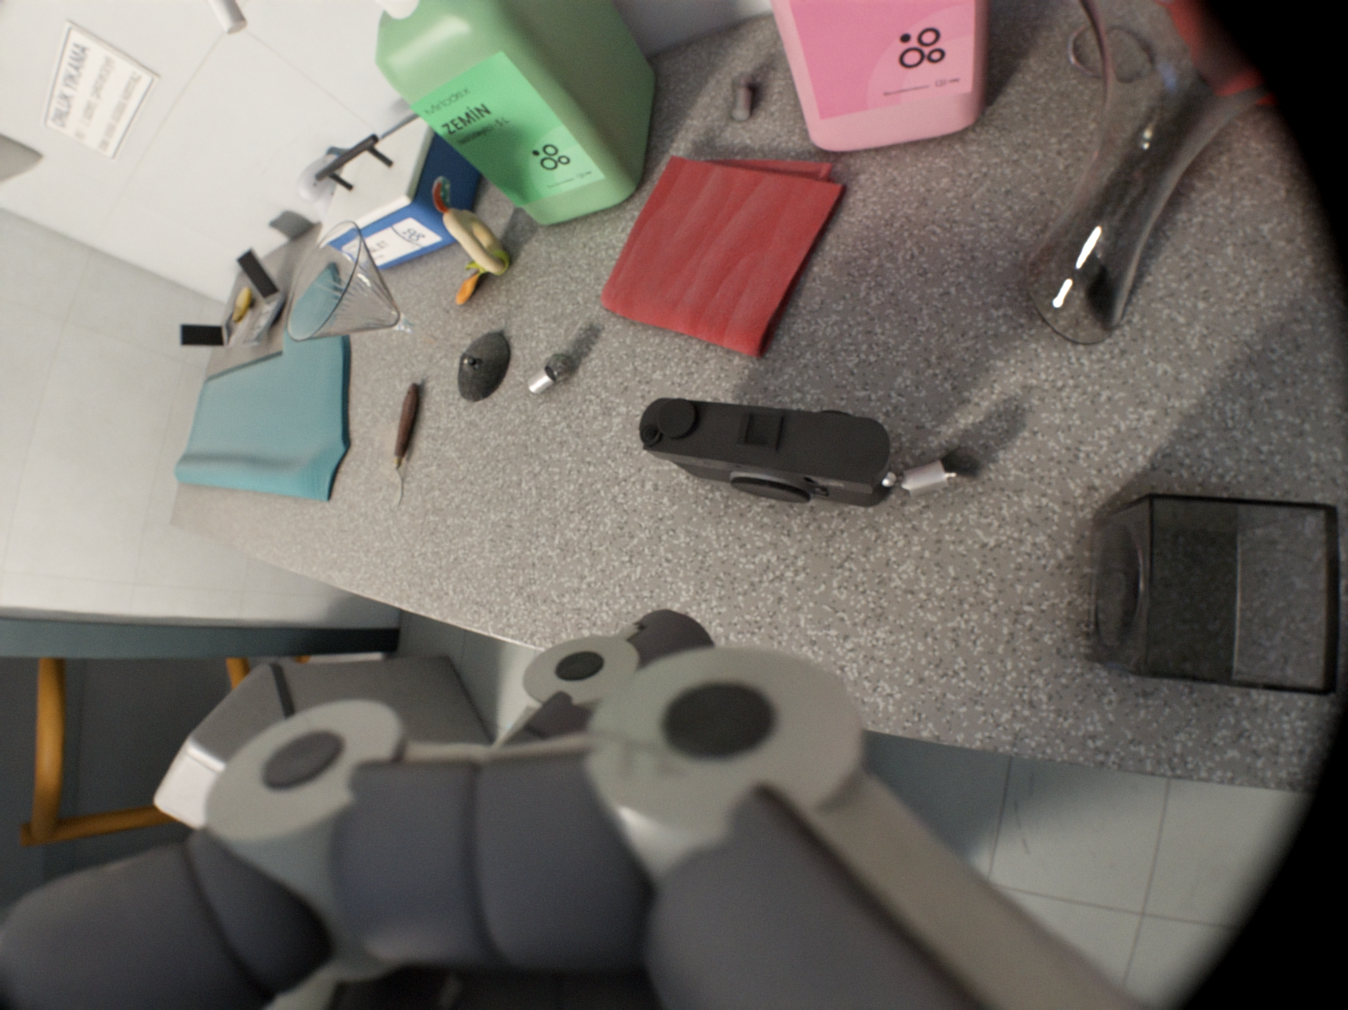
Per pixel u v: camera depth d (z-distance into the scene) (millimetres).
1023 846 775
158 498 1157
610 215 458
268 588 1422
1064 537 234
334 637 1595
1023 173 271
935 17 219
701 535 351
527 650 1501
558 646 115
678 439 286
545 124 358
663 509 371
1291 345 177
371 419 602
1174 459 208
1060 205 257
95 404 1019
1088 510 229
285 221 869
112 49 464
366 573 548
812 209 339
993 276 275
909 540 279
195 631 1225
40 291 893
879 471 226
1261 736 161
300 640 1492
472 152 396
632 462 393
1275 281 184
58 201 791
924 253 301
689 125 430
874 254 320
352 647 1653
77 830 1261
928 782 899
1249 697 168
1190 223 212
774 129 381
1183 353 211
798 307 344
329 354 682
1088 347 240
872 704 272
